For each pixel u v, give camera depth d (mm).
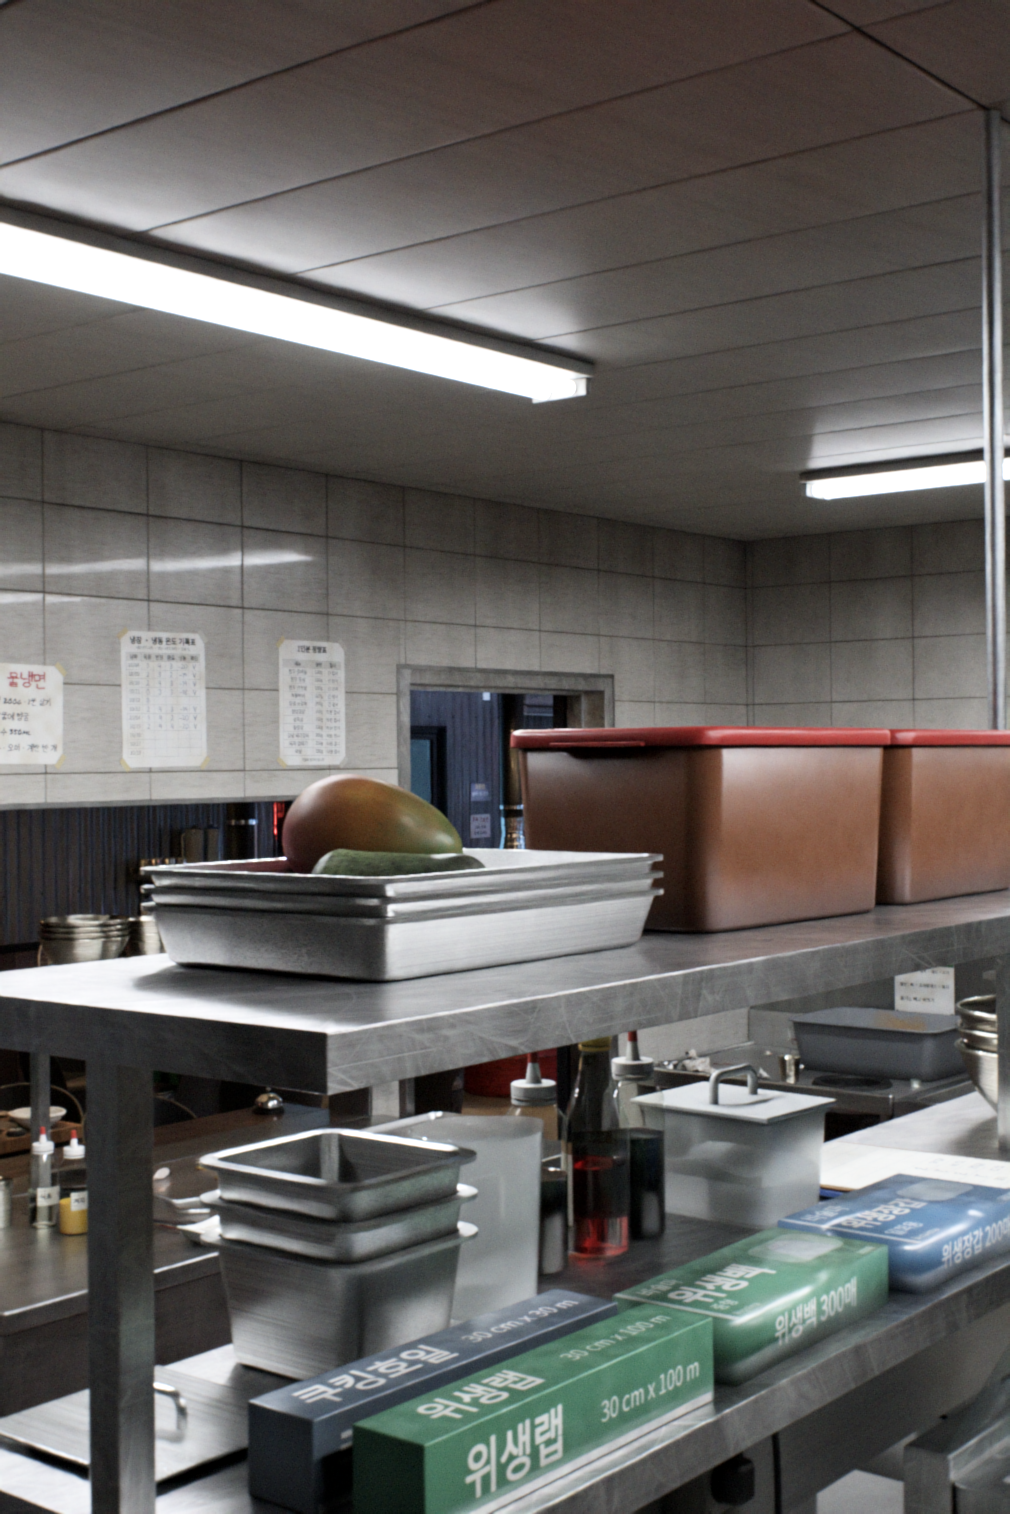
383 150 2305
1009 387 3840
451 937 1285
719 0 1860
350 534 4967
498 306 3106
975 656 5992
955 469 4762
